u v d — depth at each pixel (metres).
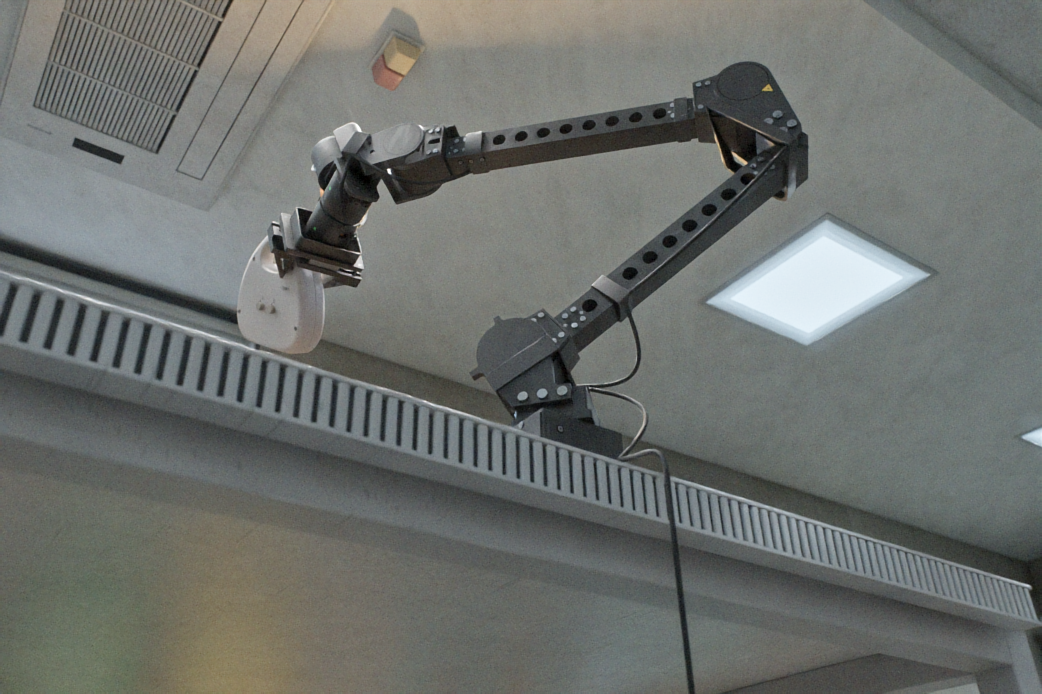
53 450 0.541
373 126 2.707
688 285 3.395
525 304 3.487
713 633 1.075
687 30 2.429
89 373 0.535
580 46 2.470
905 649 0.958
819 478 4.879
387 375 3.783
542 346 0.900
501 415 4.036
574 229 3.116
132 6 2.340
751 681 1.290
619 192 2.961
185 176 2.828
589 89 2.597
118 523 0.766
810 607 0.866
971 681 1.090
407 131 1.111
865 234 3.148
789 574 0.870
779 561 0.825
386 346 3.727
